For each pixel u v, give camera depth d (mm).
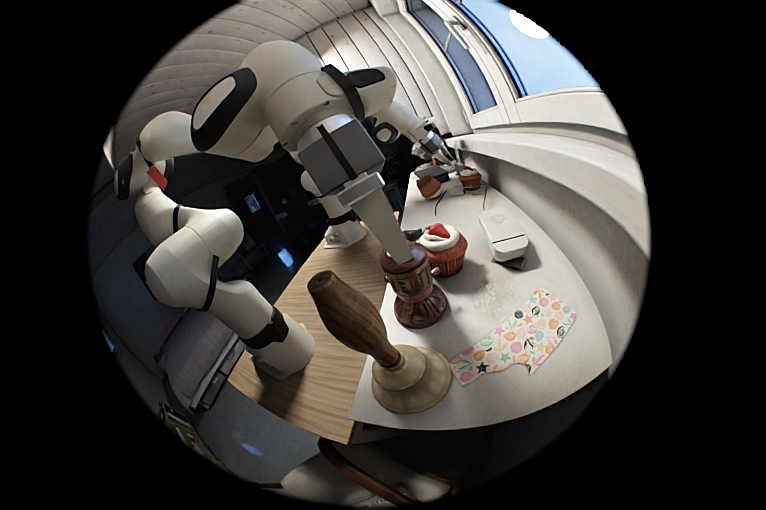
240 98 96
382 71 103
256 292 303
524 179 270
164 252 140
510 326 135
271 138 189
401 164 2894
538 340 100
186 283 164
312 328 429
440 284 240
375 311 79
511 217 225
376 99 136
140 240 1218
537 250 196
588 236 103
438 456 268
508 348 116
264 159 223
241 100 98
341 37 520
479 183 469
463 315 181
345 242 810
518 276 183
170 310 1581
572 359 53
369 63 639
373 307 79
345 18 392
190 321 1344
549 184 182
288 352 306
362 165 128
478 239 287
